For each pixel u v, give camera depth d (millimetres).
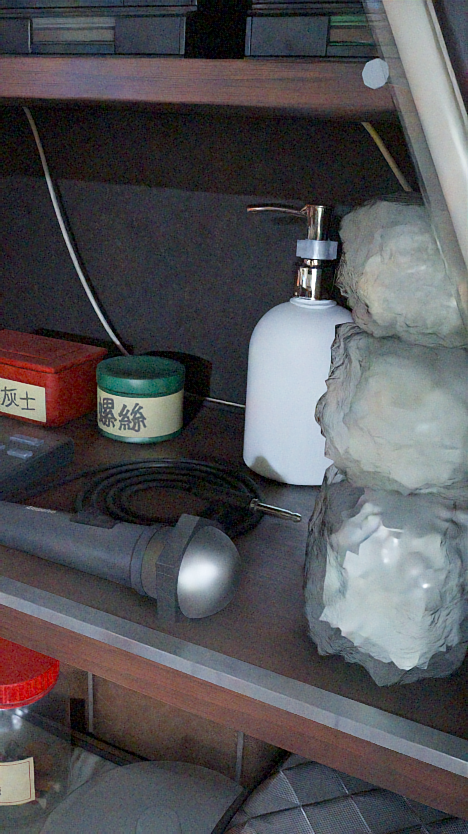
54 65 329
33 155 764
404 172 614
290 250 674
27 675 637
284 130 647
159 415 634
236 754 694
